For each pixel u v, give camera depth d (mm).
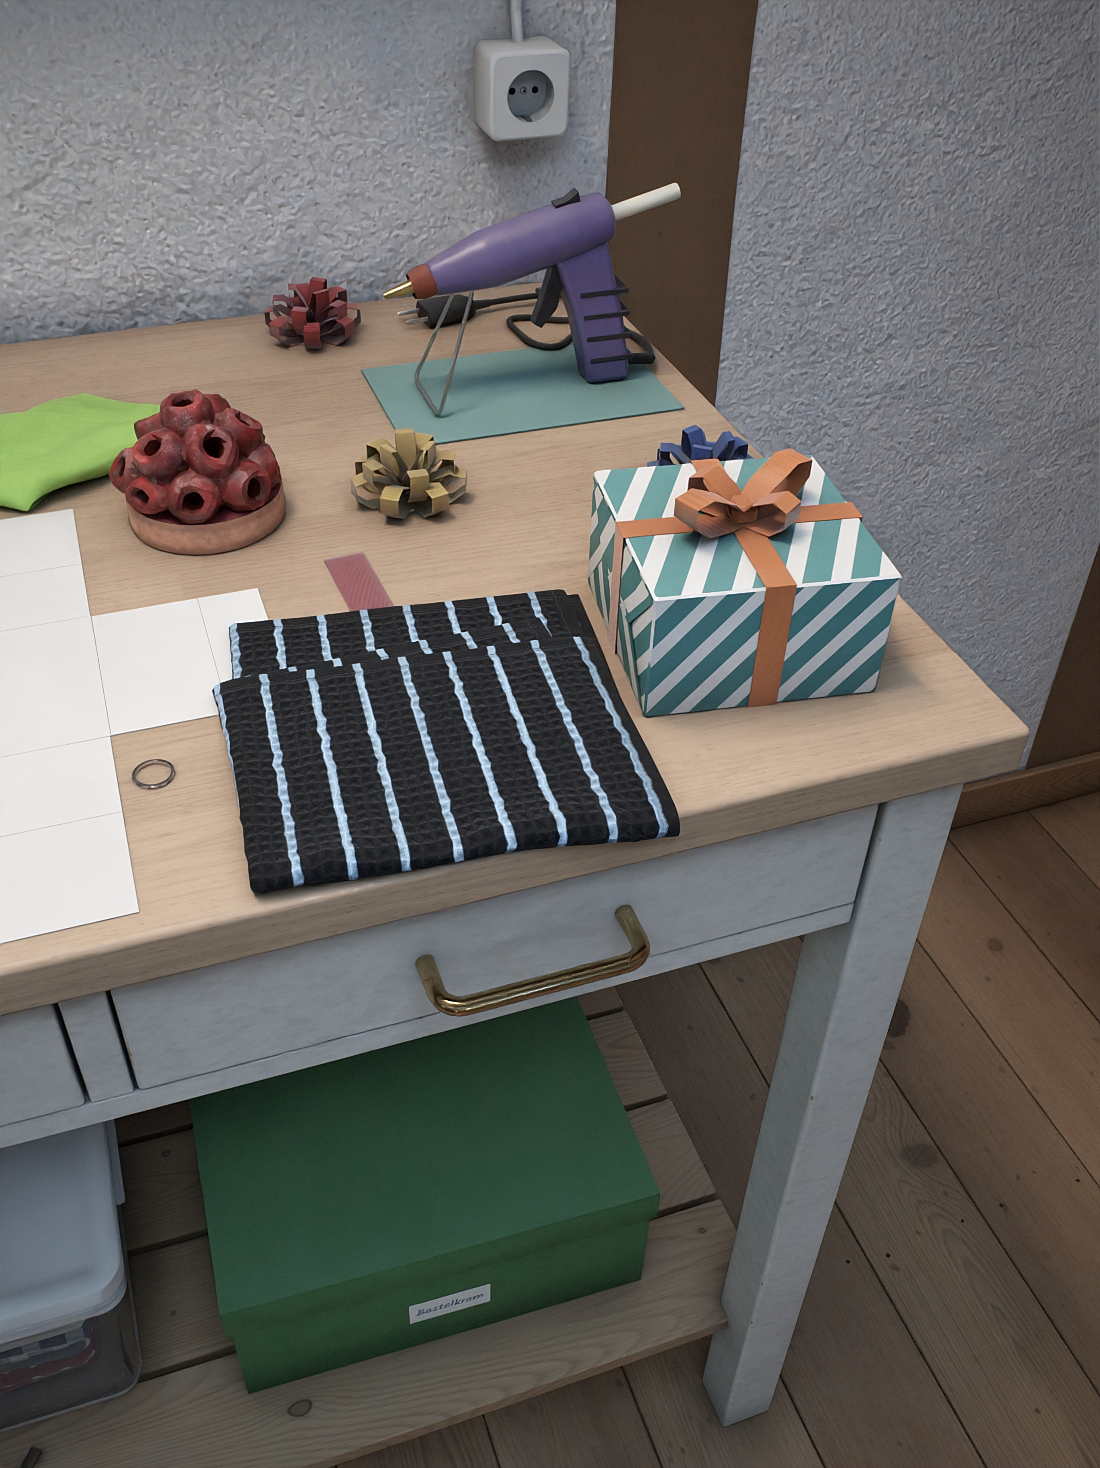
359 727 669
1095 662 1781
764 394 1330
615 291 950
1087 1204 1436
